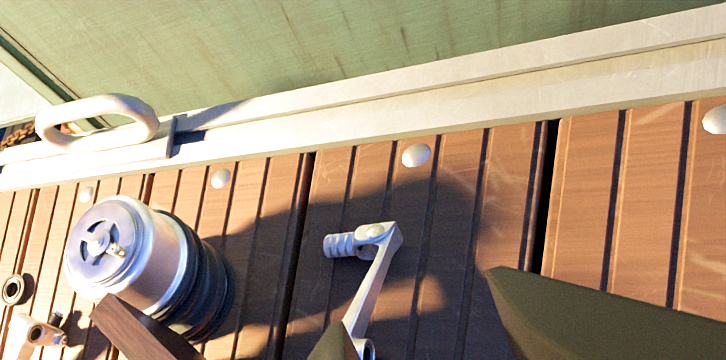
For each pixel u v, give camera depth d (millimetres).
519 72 378
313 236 436
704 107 319
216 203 493
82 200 588
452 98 408
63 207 604
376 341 394
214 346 466
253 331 448
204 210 499
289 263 446
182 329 459
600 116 346
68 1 677
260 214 468
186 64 744
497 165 373
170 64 751
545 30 581
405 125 412
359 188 423
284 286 444
